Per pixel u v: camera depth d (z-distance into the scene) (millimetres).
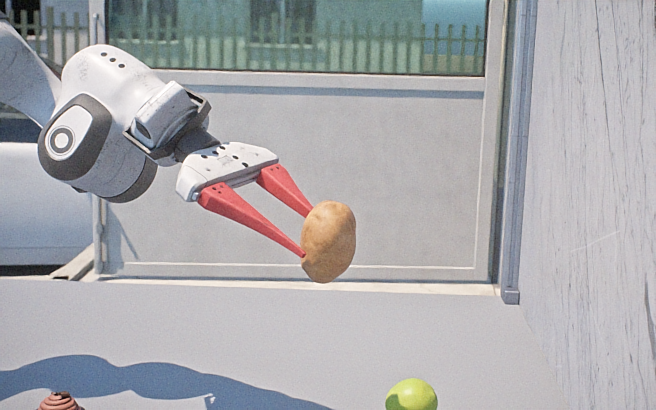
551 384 1656
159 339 1812
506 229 2074
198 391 1586
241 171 1264
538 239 1880
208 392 1583
